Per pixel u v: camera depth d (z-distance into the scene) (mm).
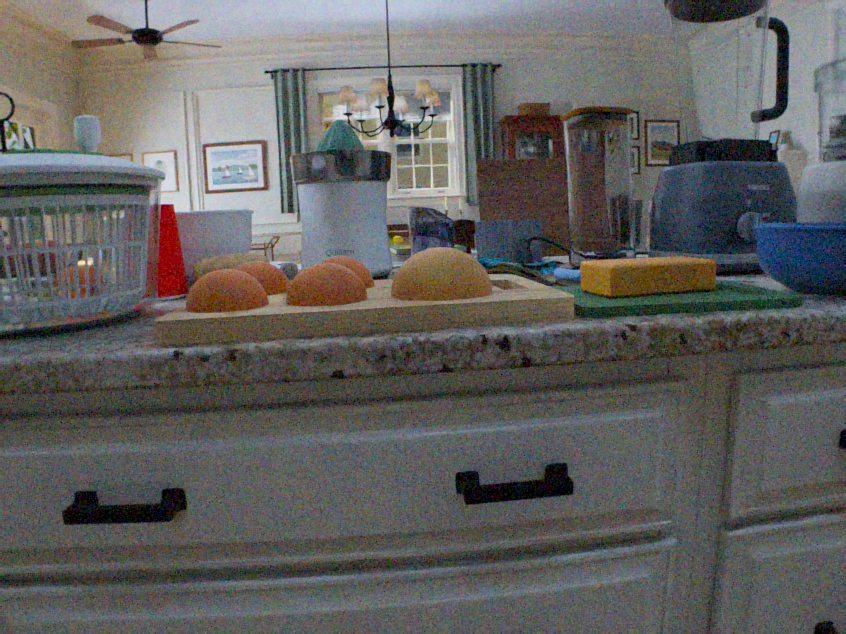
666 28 6025
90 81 5978
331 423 481
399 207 6534
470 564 517
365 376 459
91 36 5356
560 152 6233
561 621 526
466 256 540
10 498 457
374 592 508
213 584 493
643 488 512
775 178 795
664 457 515
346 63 6238
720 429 535
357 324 483
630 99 6602
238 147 6244
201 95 6124
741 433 521
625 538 542
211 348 447
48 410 470
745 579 546
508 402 492
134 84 6035
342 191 867
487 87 6347
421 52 6279
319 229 883
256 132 6254
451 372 500
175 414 468
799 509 560
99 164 516
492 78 6324
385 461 484
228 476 473
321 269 523
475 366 465
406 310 487
